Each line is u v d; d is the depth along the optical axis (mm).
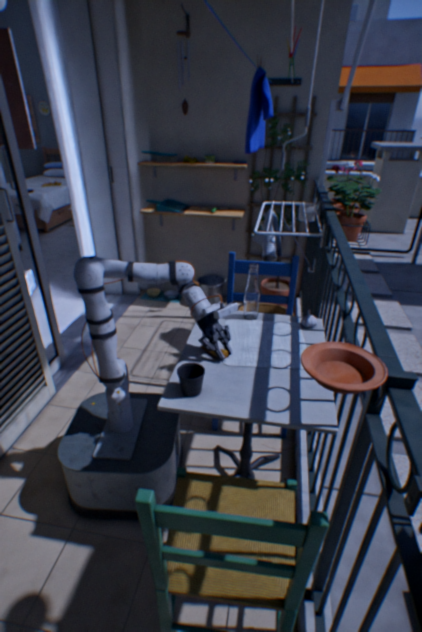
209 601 1295
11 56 3573
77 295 3428
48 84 2586
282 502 1136
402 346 2676
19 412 1985
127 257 3260
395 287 3661
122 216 3081
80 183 2980
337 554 975
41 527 1519
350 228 1919
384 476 673
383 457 710
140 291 3516
